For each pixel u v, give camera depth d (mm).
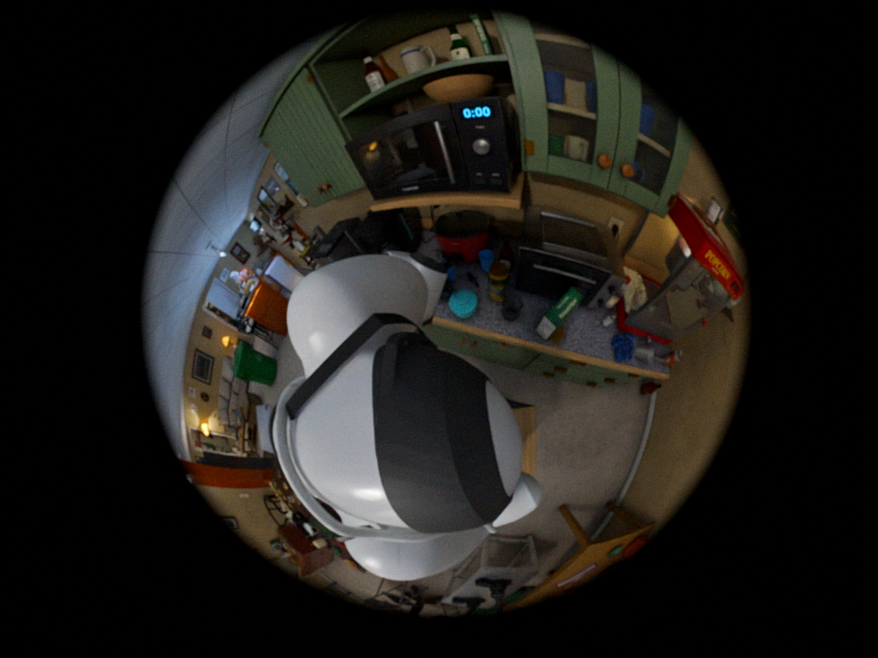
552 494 764
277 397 1885
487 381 85
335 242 801
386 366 68
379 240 804
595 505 481
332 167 469
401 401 56
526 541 454
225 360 1845
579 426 1022
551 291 663
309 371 90
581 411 1079
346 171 490
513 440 56
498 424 57
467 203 455
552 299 703
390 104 370
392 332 117
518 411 535
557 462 927
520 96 156
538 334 655
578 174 269
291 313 89
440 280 411
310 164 445
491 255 791
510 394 1346
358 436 50
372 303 108
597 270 440
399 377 65
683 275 156
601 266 438
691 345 395
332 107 210
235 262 2078
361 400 61
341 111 245
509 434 57
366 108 291
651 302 317
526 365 1145
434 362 74
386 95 231
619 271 409
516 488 178
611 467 662
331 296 90
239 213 1138
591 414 1029
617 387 1033
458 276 875
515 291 765
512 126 311
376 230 716
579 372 832
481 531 75
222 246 1302
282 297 2274
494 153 293
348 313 93
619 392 1002
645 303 353
